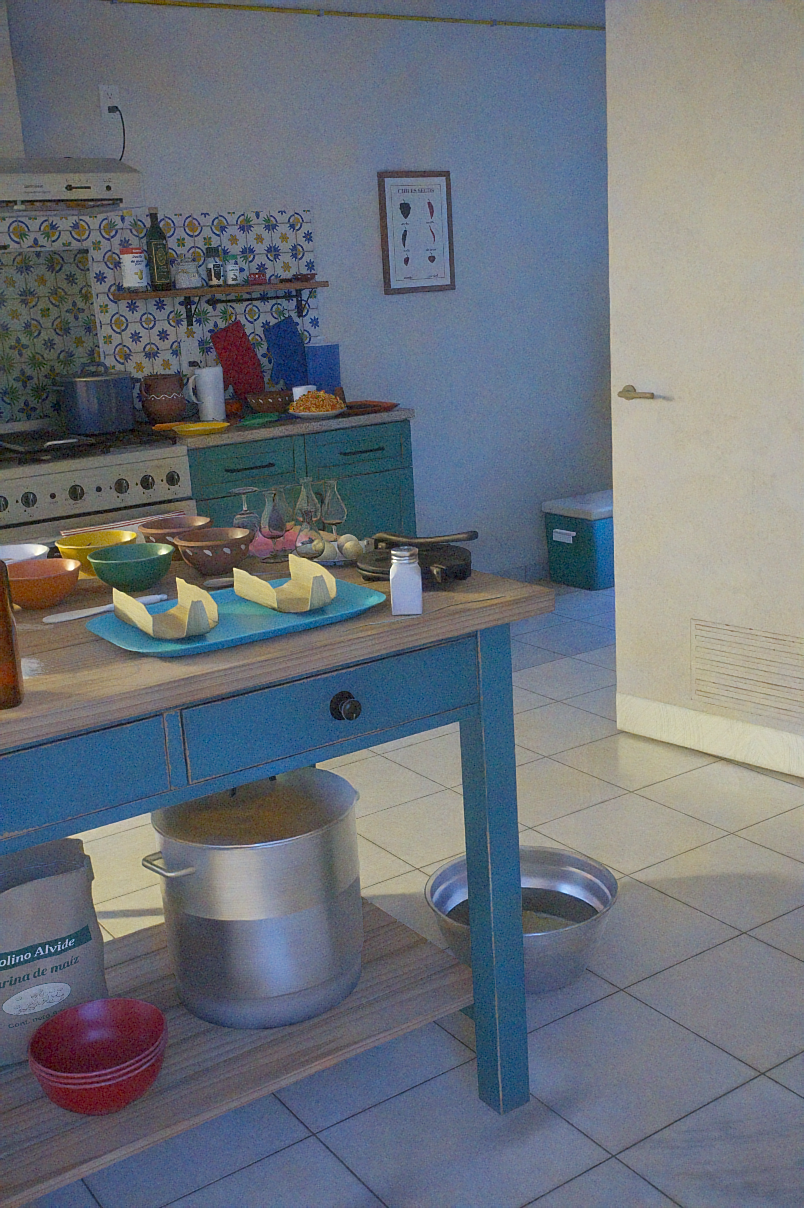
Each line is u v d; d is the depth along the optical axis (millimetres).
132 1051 2062
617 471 3769
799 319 3262
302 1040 2135
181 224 4698
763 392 3376
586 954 2586
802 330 3263
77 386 4279
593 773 3676
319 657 1824
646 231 3530
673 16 3342
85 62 4420
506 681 2074
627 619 3858
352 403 4829
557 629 5113
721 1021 2472
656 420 3634
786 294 3274
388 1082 2348
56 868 2245
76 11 4377
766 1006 2513
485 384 5583
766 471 3418
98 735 1701
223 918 2113
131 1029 2080
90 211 4273
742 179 3296
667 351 3561
